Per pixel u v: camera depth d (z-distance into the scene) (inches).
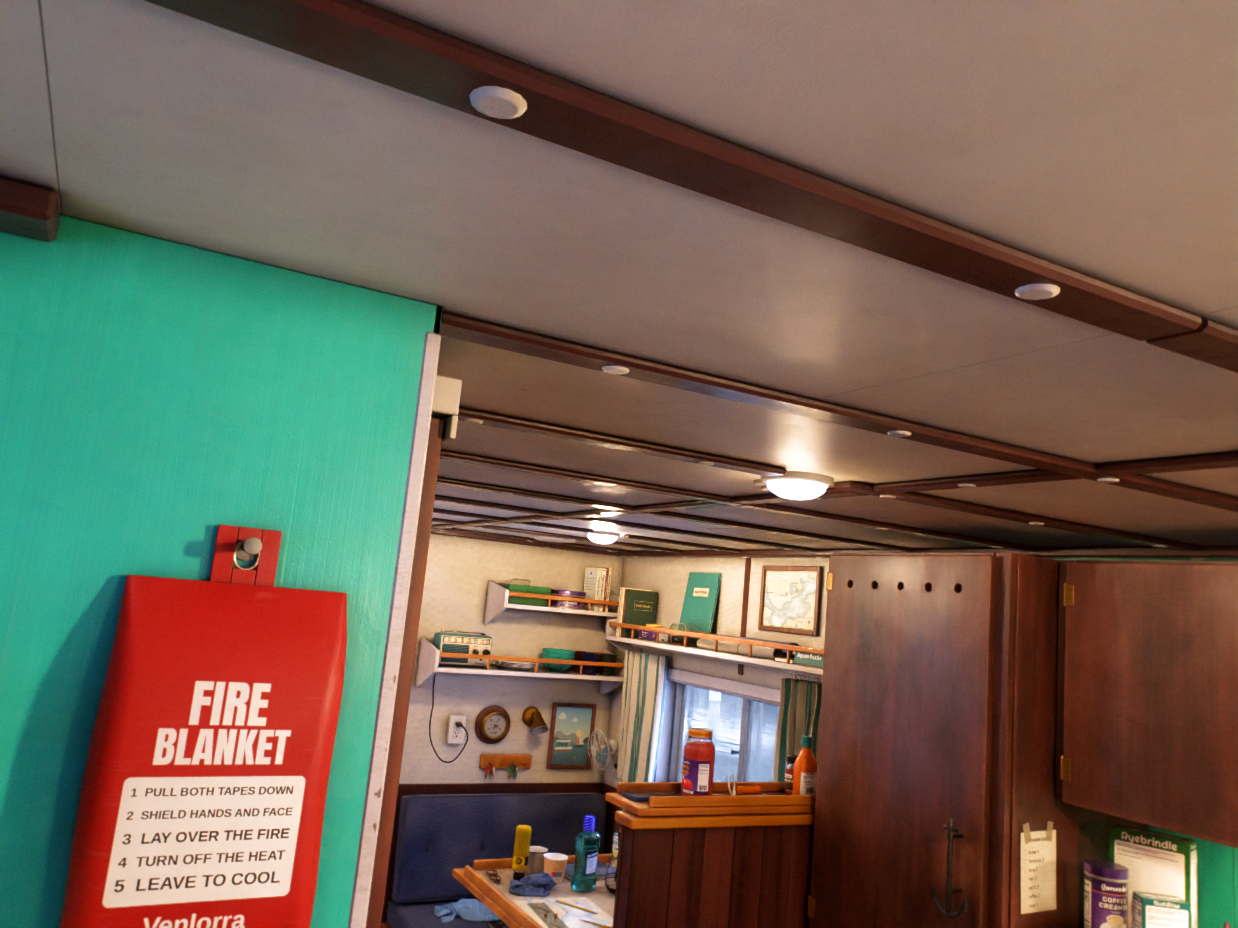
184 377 29.84
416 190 24.37
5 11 18.19
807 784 100.00
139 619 27.74
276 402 31.09
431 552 162.13
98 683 28.02
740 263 27.26
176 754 27.19
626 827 89.30
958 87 17.60
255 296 31.07
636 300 31.41
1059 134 18.90
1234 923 79.78
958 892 80.40
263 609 29.61
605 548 169.59
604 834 168.60
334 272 31.51
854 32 16.26
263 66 19.16
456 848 155.40
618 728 171.96
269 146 22.70
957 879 80.68
